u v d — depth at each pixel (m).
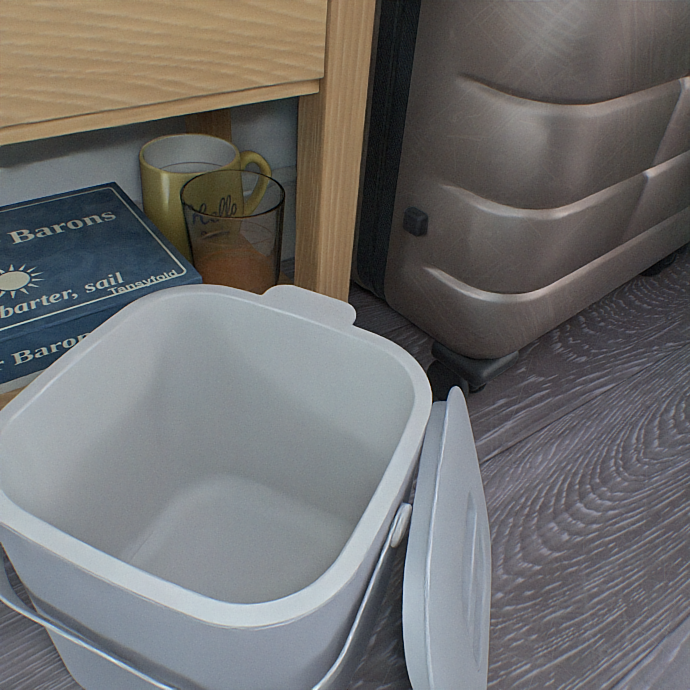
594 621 0.471
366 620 0.368
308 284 0.506
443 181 0.480
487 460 0.582
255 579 0.466
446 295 0.523
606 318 0.765
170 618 0.257
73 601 0.292
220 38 0.342
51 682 0.411
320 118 0.415
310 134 0.431
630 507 0.553
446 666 0.297
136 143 0.626
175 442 0.477
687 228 0.674
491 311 0.510
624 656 0.452
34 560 0.282
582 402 0.650
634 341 0.734
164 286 0.460
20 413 0.321
